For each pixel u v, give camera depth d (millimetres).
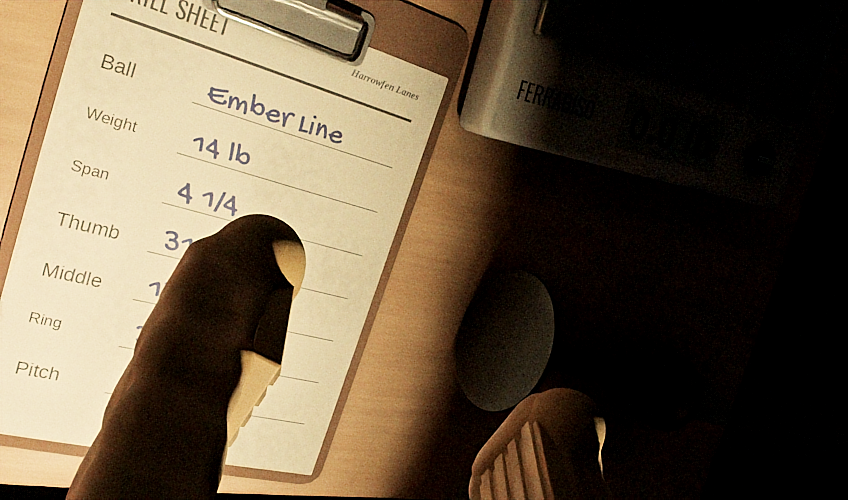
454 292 593
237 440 555
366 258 555
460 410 624
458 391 618
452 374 612
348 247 547
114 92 467
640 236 643
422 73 534
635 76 548
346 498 1686
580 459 179
